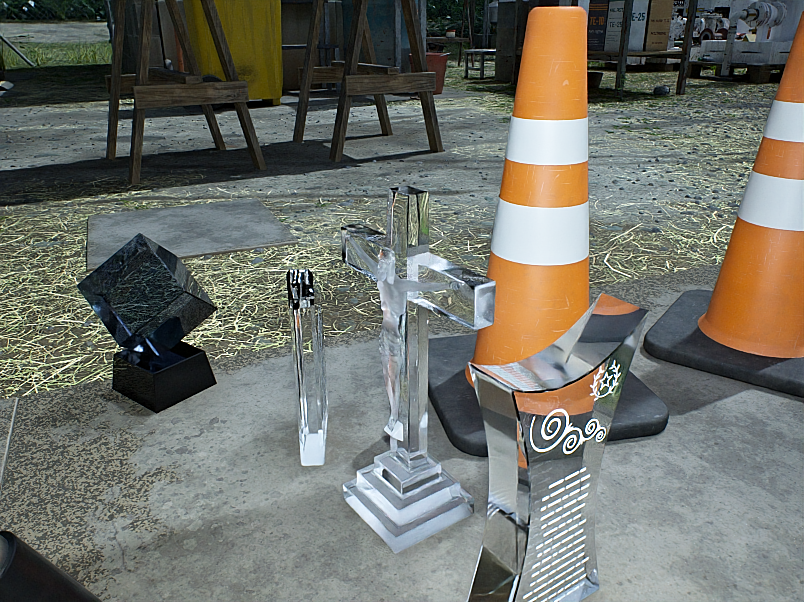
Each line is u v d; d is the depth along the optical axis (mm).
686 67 4346
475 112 3657
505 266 765
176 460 734
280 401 847
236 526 636
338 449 749
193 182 2079
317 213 1719
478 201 1817
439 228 1580
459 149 2578
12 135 3045
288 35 4889
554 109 694
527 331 768
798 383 836
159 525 638
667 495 671
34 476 710
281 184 2039
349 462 727
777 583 564
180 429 790
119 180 2118
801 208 846
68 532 630
